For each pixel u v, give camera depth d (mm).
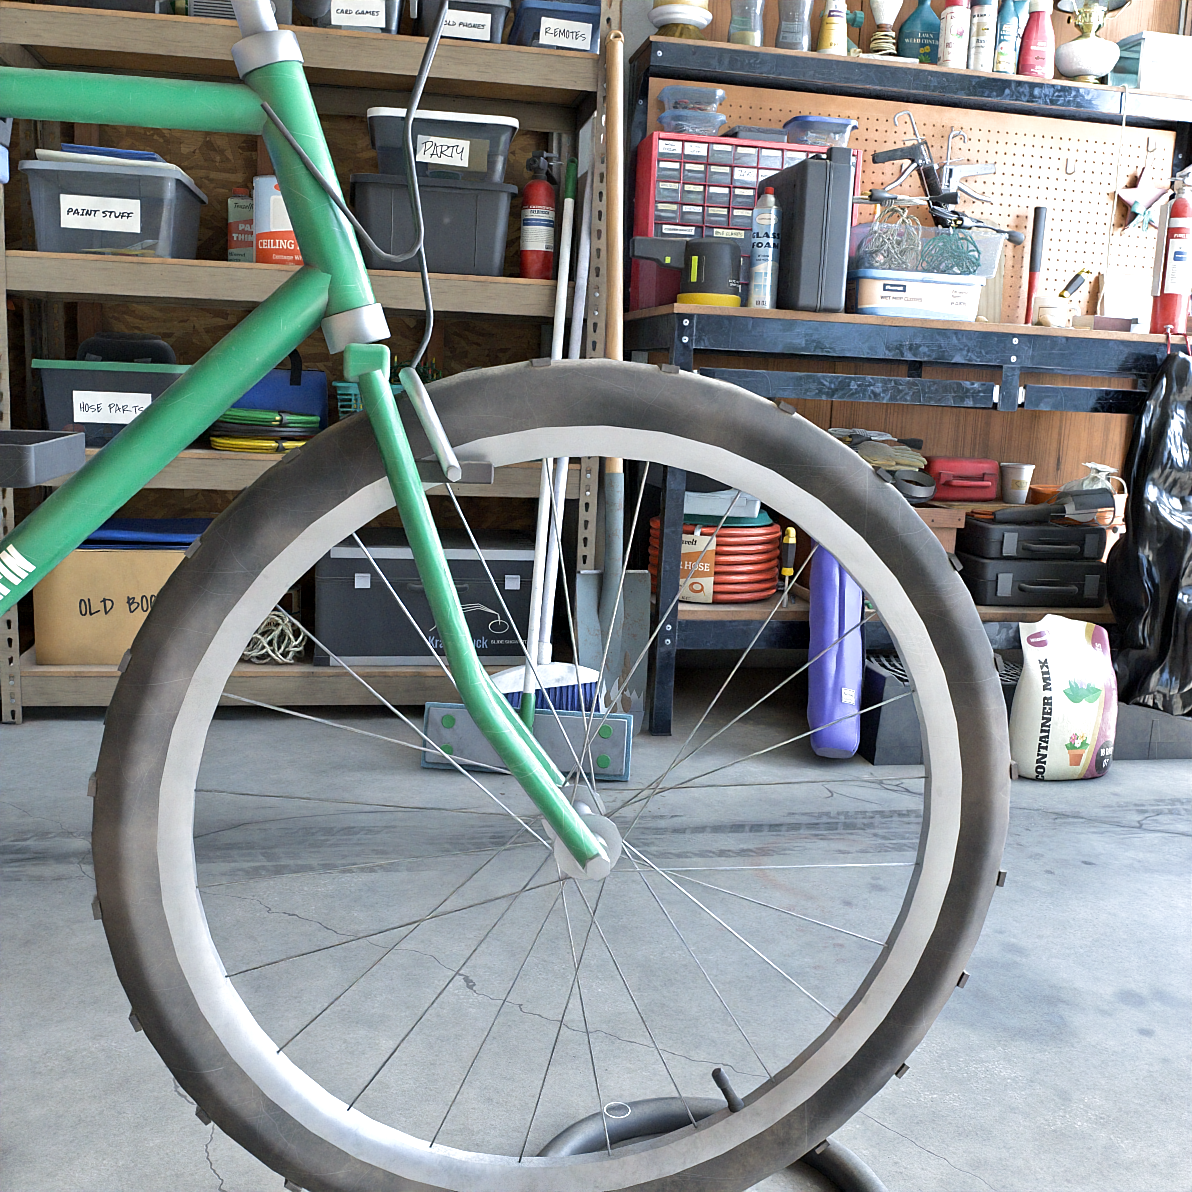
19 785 2104
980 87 2824
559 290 2468
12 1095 1221
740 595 2619
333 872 1810
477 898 1745
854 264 2569
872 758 2455
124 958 794
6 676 2431
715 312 2431
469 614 2636
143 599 2513
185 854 798
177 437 744
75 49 2503
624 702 2502
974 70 2812
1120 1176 1173
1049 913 1777
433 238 2466
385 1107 1237
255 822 1991
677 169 2778
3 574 736
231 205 2673
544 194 2531
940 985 910
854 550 841
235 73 2670
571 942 891
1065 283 3145
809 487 824
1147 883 1903
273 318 739
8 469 821
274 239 2522
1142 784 2398
